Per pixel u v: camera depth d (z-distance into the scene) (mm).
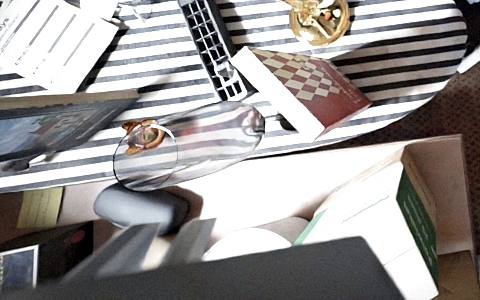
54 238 393
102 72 425
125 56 429
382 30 450
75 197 445
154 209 413
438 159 473
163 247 408
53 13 424
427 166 471
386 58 442
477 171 1150
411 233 283
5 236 432
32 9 425
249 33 441
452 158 474
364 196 344
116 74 425
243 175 459
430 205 415
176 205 425
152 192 430
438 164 472
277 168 462
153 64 429
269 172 461
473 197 1133
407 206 314
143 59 429
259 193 455
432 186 466
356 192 378
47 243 386
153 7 435
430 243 330
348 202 353
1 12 428
